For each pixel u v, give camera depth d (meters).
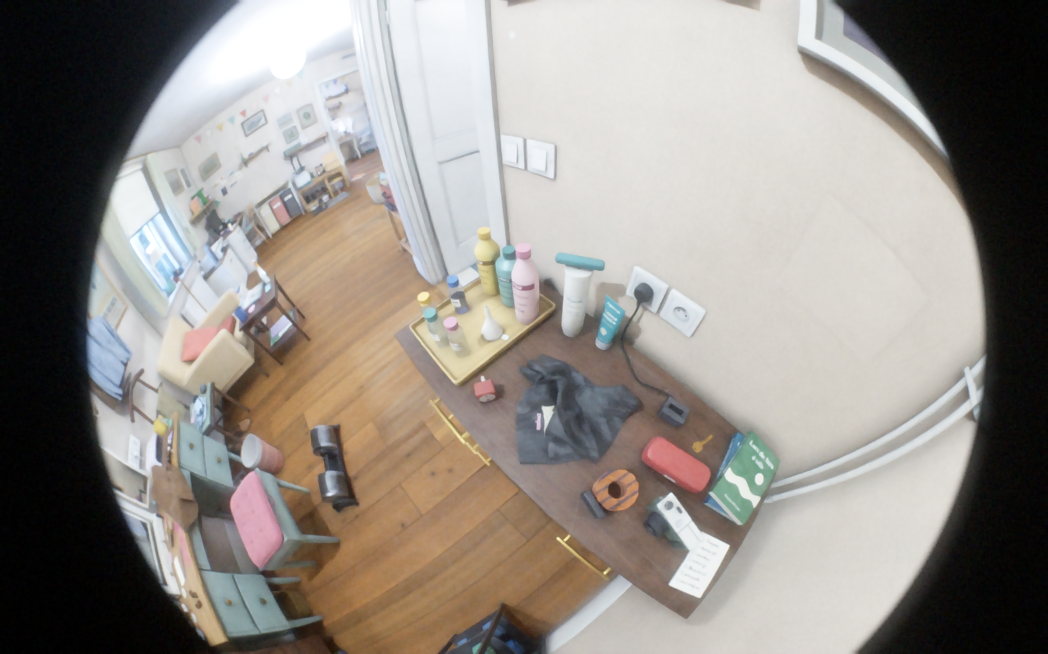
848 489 0.228
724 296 0.418
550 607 0.807
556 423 0.523
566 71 0.334
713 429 0.535
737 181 0.281
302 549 0.828
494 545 0.995
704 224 0.370
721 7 0.097
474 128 1.313
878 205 0.116
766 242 0.300
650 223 0.452
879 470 0.167
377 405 1.397
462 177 1.509
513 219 0.757
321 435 1.114
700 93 0.228
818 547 0.206
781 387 0.397
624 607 0.616
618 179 0.439
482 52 0.376
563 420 0.526
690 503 0.445
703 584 0.326
